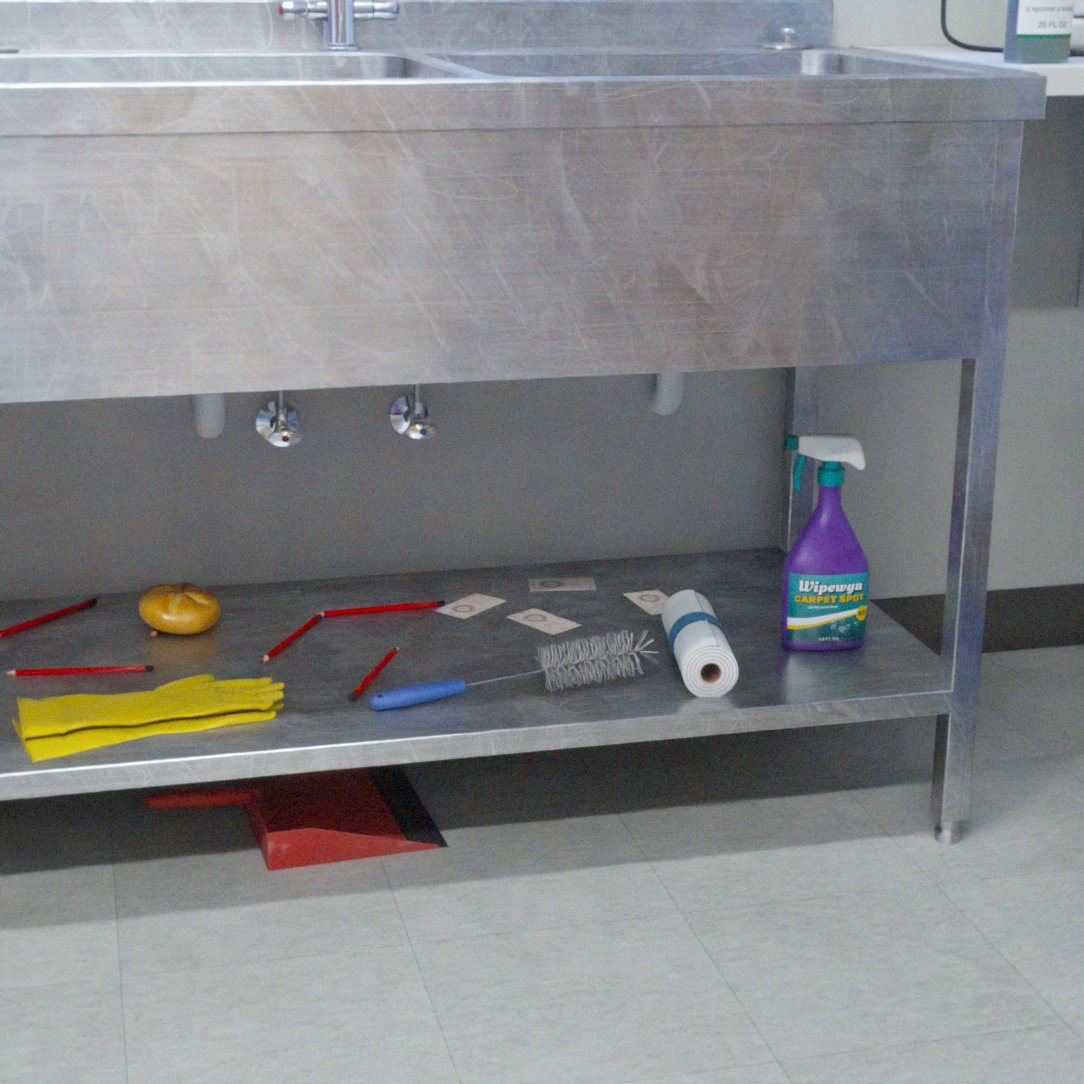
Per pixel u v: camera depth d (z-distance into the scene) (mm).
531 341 1978
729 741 2597
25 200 1819
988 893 2183
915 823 2356
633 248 1975
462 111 1887
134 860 2248
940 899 2168
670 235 1980
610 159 1942
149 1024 1906
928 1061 1852
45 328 1857
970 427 2146
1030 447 2850
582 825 2345
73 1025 1904
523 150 1918
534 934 2085
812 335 2050
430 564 2678
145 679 2255
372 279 1920
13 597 2552
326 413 2580
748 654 2347
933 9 2619
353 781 2454
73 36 2352
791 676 2277
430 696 2175
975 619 2218
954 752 2263
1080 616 2951
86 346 1872
